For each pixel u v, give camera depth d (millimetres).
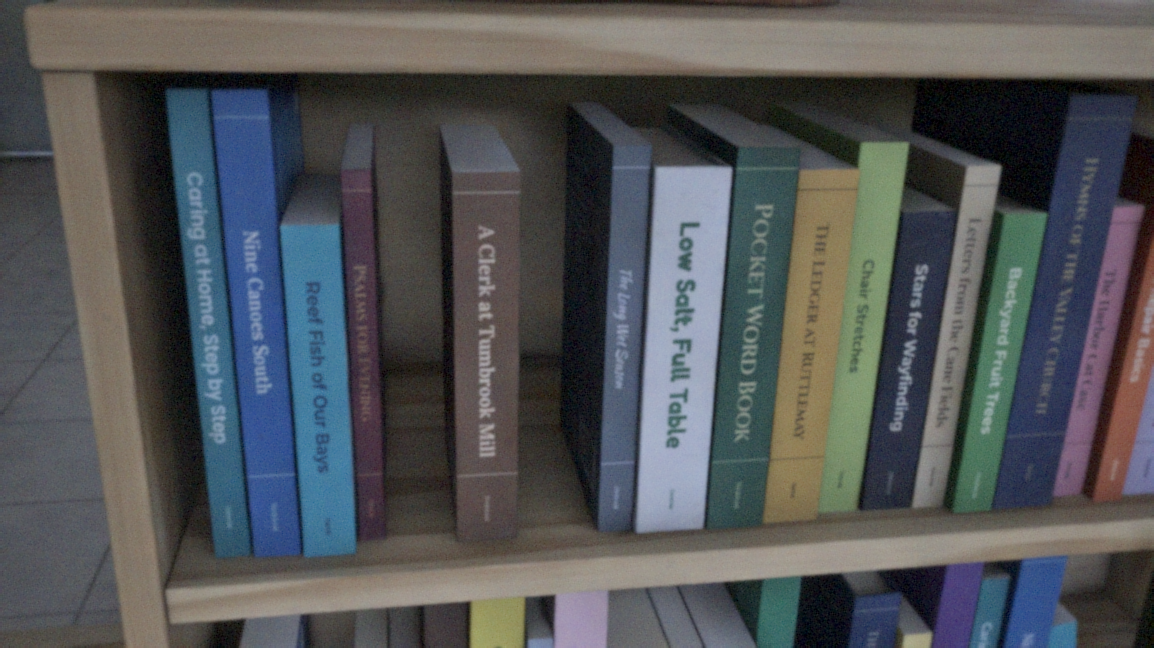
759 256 515
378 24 419
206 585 506
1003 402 571
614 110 738
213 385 496
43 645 1423
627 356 528
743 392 541
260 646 596
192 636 565
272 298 484
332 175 569
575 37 434
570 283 623
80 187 427
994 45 466
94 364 453
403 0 499
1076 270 551
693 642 611
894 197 528
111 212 433
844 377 560
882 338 557
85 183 427
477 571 528
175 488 535
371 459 531
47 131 4401
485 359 515
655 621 629
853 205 518
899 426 575
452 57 428
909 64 462
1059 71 476
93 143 422
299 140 594
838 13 502
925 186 569
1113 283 569
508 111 726
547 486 607
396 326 767
